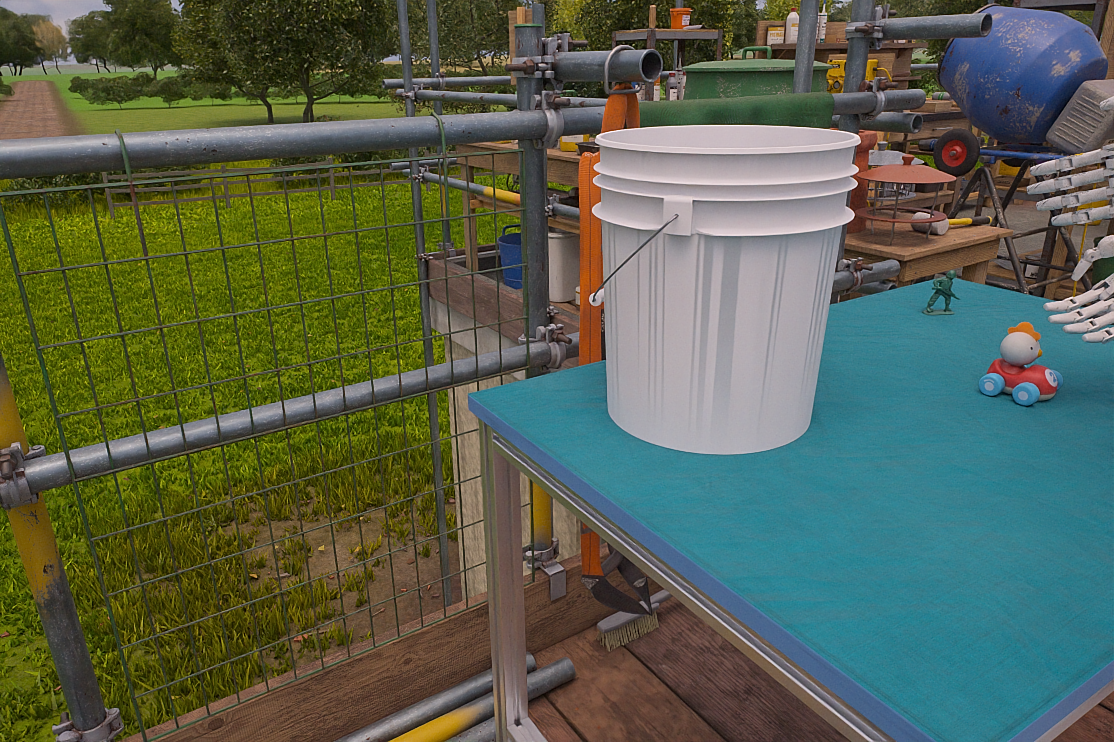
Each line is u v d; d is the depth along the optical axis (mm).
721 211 821
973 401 1067
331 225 19314
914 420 1015
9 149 968
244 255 16597
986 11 3570
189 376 10128
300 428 8601
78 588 6016
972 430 986
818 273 882
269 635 5483
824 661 618
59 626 1223
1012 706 569
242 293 13780
